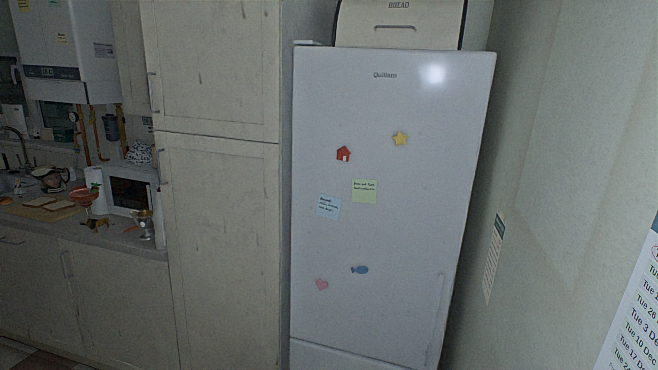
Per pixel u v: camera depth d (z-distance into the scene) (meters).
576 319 0.377
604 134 0.371
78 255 1.543
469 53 0.842
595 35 0.424
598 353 0.327
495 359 0.658
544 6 0.653
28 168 2.163
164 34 1.100
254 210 1.200
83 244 1.507
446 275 1.028
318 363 1.275
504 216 0.730
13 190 1.928
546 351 0.440
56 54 1.609
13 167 2.341
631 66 0.337
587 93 0.424
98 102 1.702
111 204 1.646
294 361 1.307
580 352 0.359
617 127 0.347
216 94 1.110
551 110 0.540
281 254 1.243
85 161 2.142
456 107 0.884
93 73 1.655
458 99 0.878
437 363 1.129
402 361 1.165
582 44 0.458
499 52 1.052
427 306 1.076
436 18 0.977
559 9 0.567
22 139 2.115
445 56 0.857
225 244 1.282
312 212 1.095
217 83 1.097
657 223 0.271
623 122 0.338
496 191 0.840
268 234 1.209
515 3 0.917
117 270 1.497
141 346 1.605
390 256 1.062
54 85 1.668
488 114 1.096
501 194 0.786
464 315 1.037
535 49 0.673
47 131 2.309
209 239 1.297
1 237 1.669
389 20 1.013
